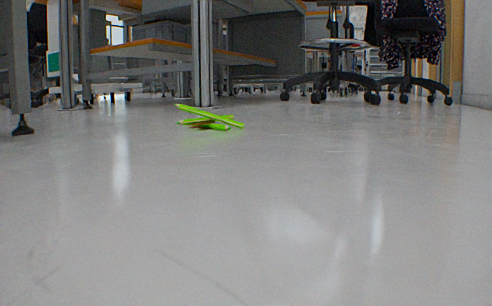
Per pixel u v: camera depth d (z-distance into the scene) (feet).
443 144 1.630
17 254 0.549
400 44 7.801
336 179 1.016
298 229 0.666
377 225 0.665
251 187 0.955
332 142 1.696
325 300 0.434
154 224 0.702
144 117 3.470
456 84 7.997
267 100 7.090
